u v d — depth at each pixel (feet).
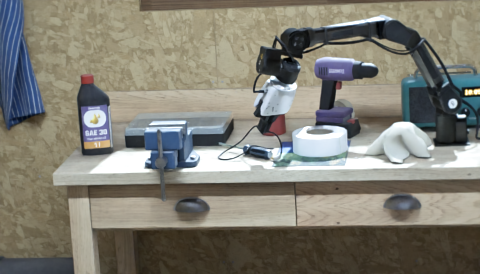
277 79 13.024
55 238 15.653
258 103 13.081
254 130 14.463
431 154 13.181
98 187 13.361
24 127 15.382
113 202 13.378
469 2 14.375
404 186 12.941
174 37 14.898
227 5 14.817
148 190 13.299
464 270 15.084
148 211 13.351
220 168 13.127
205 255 15.454
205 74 14.950
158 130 12.752
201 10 14.785
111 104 15.102
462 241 15.008
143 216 13.370
